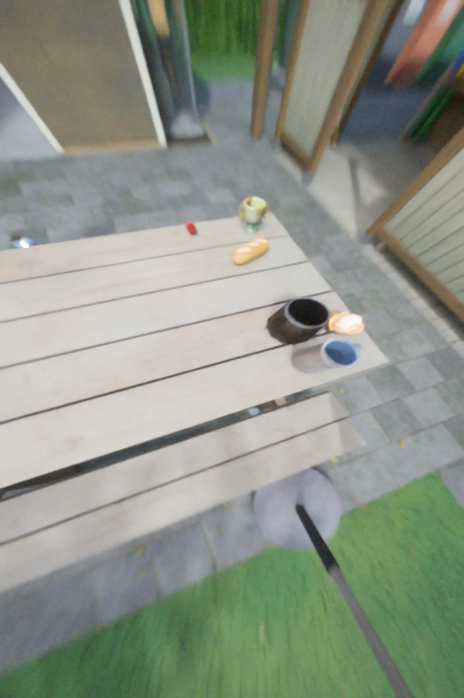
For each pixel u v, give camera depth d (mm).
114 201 1516
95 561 755
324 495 825
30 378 307
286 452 554
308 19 1207
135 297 375
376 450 975
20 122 1817
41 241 1318
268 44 1431
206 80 2454
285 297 400
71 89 1379
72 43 1214
